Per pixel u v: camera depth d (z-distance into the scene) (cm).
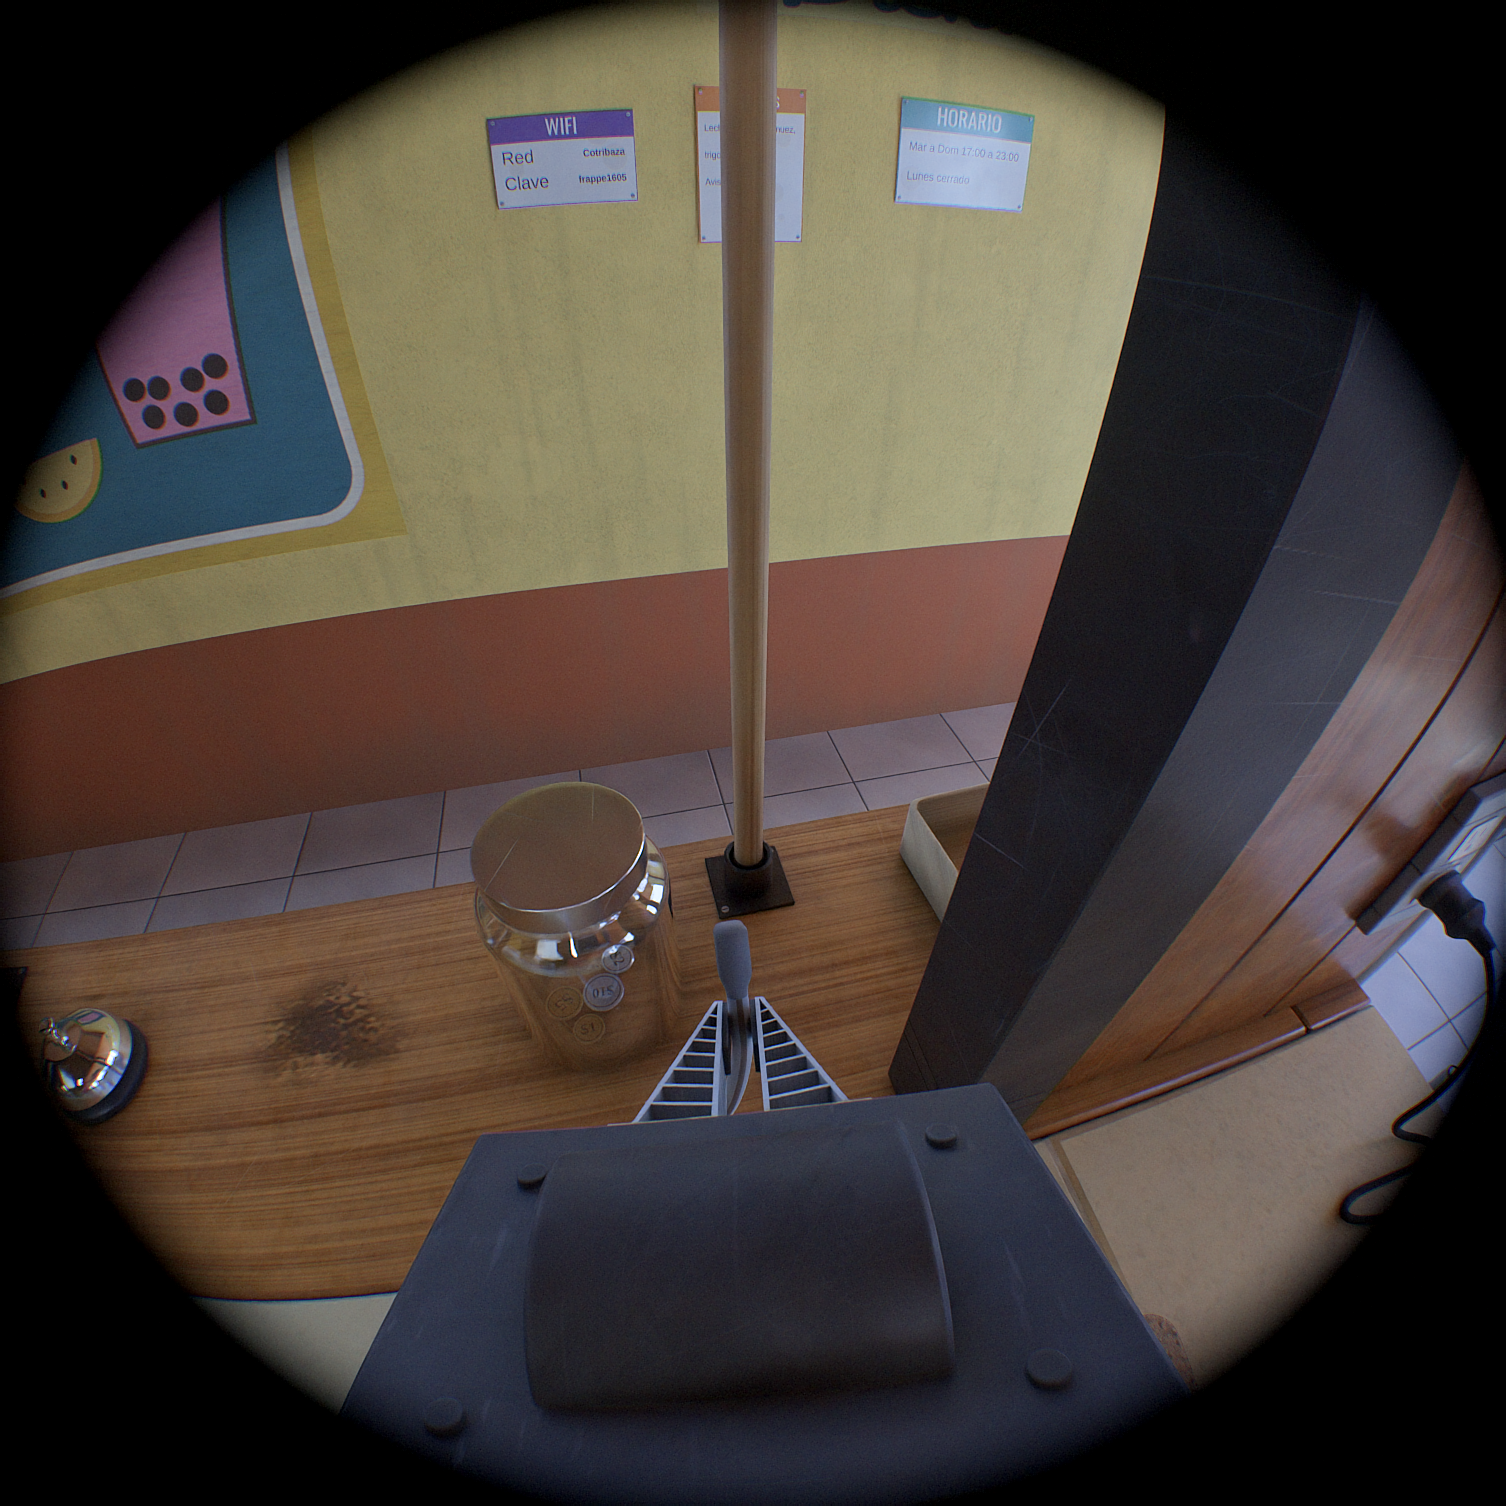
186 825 184.1
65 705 149.8
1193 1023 39.2
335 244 108.1
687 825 189.4
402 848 182.7
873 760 209.8
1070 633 18.8
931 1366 8.0
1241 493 12.6
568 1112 40.4
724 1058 21.7
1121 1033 36.1
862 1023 44.9
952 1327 8.2
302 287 111.1
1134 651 16.5
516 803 36.9
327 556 146.4
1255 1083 40.7
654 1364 8.1
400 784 194.0
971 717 226.0
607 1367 8.0
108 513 125.5
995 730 220.9
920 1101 14.3
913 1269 8.5
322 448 131.3
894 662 207.7
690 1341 8.2
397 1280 32.8
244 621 150.7
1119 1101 40.5
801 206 122.7
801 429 153.9
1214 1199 35.6
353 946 48.9
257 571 144.0
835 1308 8.3
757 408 29.1
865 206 125.1
